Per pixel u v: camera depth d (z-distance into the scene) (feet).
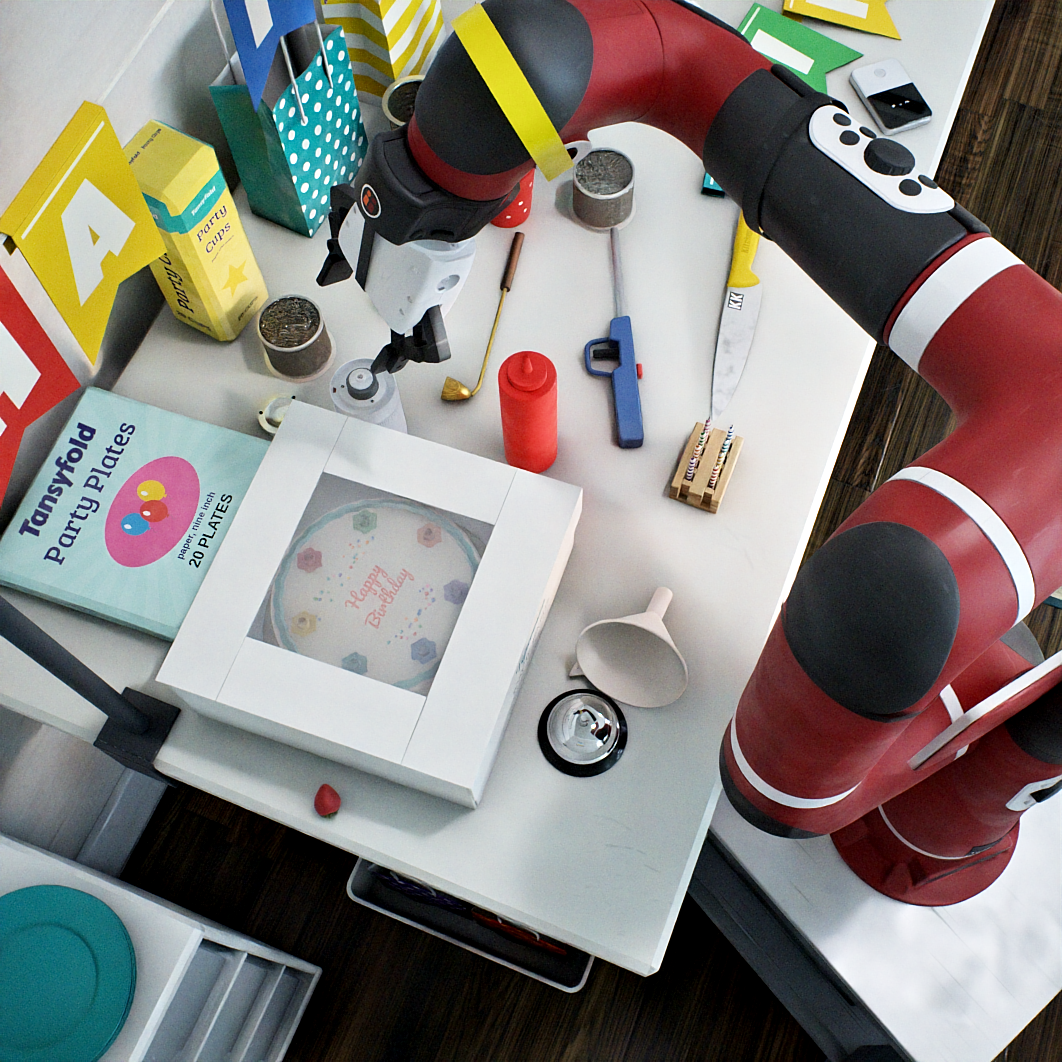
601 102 2.578
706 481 4.059
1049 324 2.257
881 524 2.096
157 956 3.805
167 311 4.452
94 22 3.684
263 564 3.599
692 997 5.768
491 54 2.395
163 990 3.765
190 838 6.073
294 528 3.645
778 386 4.317
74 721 3.839
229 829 6.090
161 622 3.832
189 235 3.815
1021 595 2.089
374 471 3.721
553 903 3.613
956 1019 4.078
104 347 4.351
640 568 4.040
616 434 4.242
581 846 3.679
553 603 3.992
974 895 4.209
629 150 4.743
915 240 2.362
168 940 3.824
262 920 5.915
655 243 4.566
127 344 4.489
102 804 5.667
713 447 4.110
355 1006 5.757
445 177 2.659
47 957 3.746
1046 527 2.082
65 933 3.774
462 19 2.445
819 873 4.270
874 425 6.995
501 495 3.687
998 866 4.246
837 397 4.298
